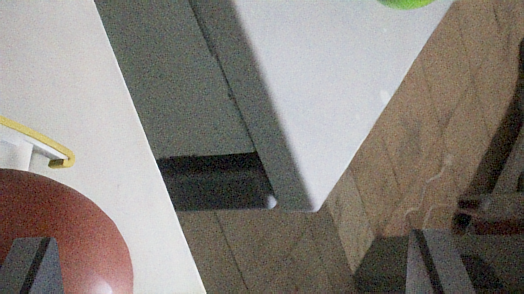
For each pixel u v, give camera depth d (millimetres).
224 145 541
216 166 566
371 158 2510
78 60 378
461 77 3160
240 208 567
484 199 2884
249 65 495
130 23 519
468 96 3208
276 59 507
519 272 2138
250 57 492
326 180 546
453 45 3115
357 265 2394
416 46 679
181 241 428
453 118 3068
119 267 291
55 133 364
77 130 374
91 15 386
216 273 1859
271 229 2048
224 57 500
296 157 521
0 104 341
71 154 352
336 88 565
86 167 377
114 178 392
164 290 415
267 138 520
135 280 399
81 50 380
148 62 530
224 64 503
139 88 546
